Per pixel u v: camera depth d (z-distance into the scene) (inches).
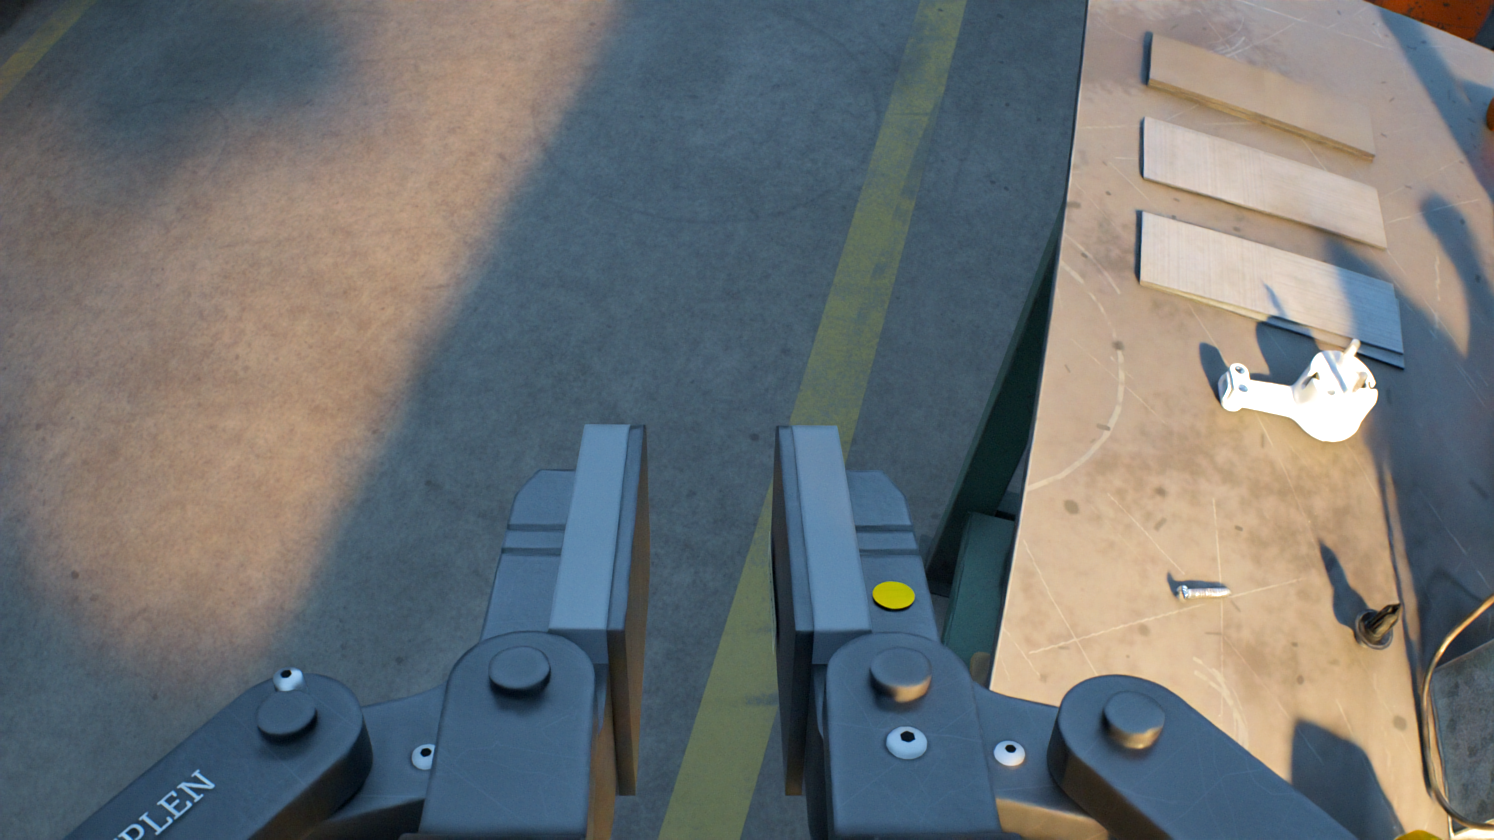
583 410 62.03
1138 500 19.10
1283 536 18.88
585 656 3.64
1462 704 16.61
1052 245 37.23
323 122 73.75
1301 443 20.00
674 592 56.51
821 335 65.78
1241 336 21.31
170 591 54.45
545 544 4.46
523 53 78.47
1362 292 22.10
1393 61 27.42
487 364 63.33
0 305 63.92
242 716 3.32
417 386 62.25
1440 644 17.08
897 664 3.57
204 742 3.21
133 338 63.00
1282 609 18.10
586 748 3.30
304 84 75.95
